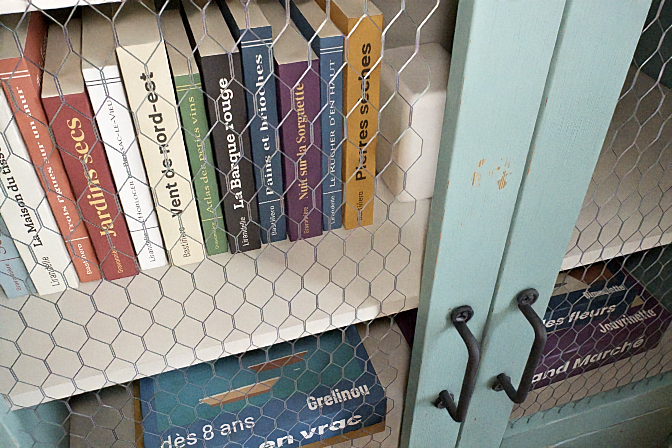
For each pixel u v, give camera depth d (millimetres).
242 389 688
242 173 523
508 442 722
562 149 430
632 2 368
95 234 514
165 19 539
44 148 457
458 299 505
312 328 520
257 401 676
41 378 470
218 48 456
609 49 385
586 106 411
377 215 624
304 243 591
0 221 484
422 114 563
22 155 450
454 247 460
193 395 682
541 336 516
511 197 445
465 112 380
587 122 421
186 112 475
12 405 431
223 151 503
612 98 414
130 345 495
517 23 351
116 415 786
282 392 685
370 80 504
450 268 475
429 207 634
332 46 479
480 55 357
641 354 861
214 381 697
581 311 792
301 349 732
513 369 611
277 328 509
